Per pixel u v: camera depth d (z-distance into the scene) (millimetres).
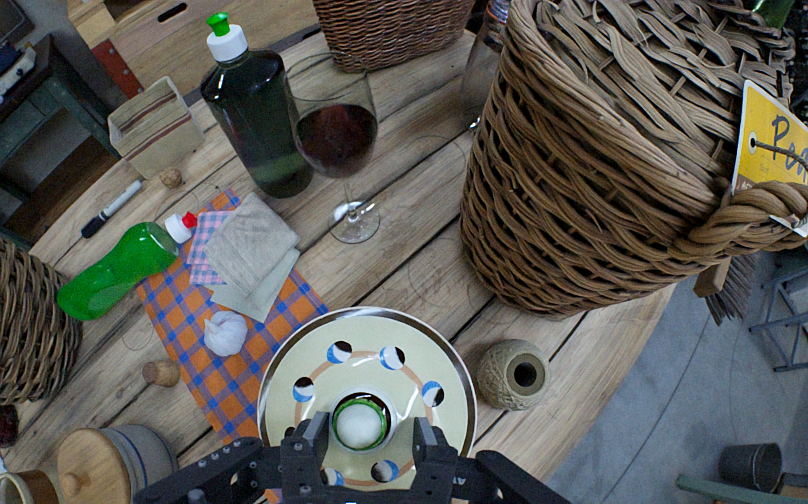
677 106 95
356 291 358
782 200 67
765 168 83
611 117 107
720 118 90
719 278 370
